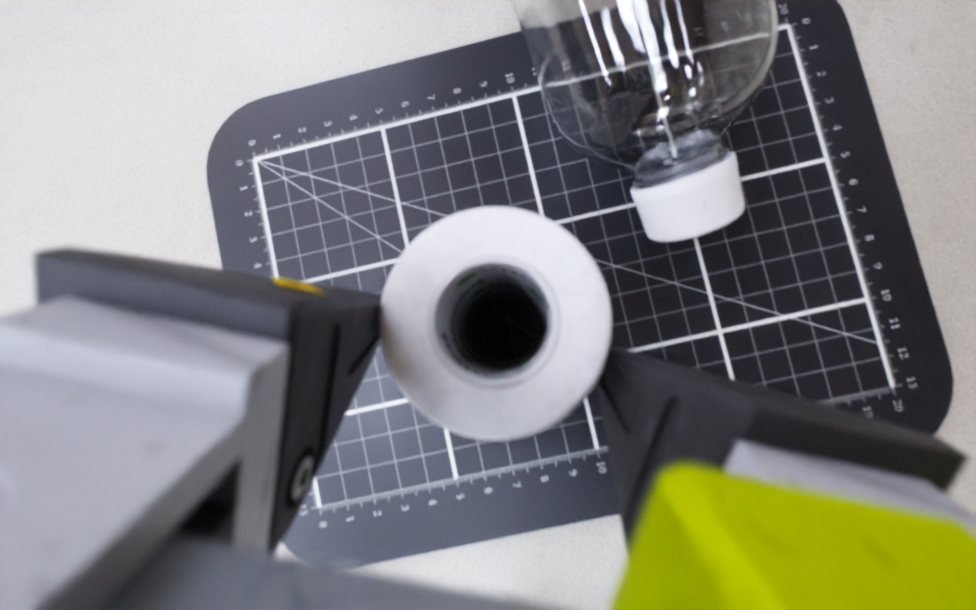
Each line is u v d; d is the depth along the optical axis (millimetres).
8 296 173
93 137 175
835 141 154
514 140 161
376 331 92
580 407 154
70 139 175
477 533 153
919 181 154
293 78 171
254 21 173
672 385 65
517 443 154
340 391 70
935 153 154
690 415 58
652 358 91
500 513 153
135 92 175
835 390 149
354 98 166
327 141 165
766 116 156
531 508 152
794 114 155
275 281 59
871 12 159
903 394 147
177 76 174
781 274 152
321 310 52
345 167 164
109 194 173
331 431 70
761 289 152
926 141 155
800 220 153
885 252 150
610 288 155
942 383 147
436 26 169
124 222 172
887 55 157
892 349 148
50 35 179
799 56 156
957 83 155
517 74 162
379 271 161
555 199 159
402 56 169
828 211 152
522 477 153
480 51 164
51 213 174
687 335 153
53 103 177
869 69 157
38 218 174
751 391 59
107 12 178
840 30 156
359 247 162
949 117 155
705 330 152
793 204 153
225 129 168
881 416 147
